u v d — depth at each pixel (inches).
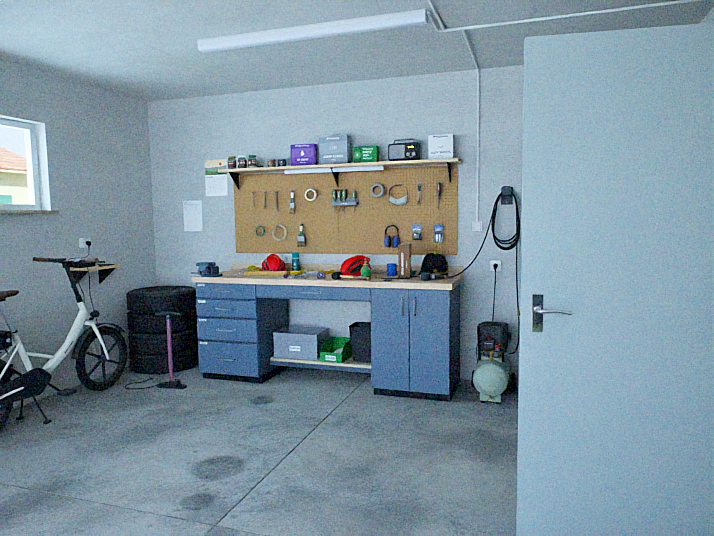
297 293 166.53
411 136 175.96
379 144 179.62
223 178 199.63
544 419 82.91
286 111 189.10
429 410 150.10
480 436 131.97
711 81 73.95
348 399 160.06
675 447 79.52
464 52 149.91
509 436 131.74
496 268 168.60
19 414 147.17
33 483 111.34
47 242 165.61
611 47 76.00
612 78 76.36
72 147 173.92
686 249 76.62
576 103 77.62
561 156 78.72
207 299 177.47
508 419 142.71
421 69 166.68
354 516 97.45
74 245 175.36
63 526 95.51
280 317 188.34
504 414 146.32
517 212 164.21
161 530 93.87
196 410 152.57
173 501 103.48
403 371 158.02
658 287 77.85
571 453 82.61
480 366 153.77
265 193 192.18
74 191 174.98
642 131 76.26
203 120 200.00
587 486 82.61
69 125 172.65
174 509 100.62
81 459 122.23
